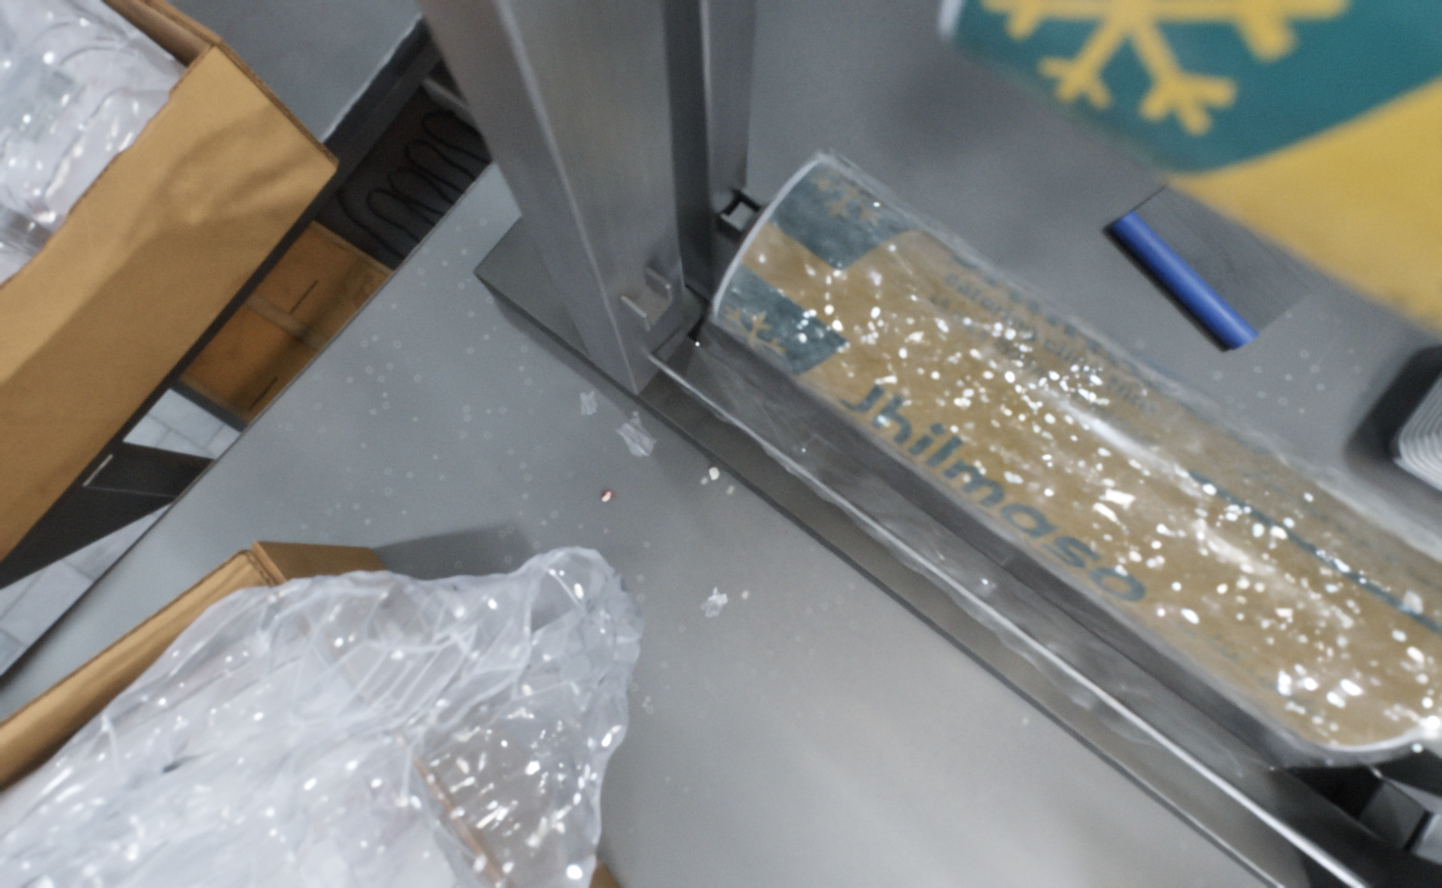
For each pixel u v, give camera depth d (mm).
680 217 536
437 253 716
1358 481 665
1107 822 620
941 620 600
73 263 568
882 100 737
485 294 708
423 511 672
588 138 296
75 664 654
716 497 670
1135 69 154
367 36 756
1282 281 693
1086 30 154
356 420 687
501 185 727
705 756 631
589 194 326
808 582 655
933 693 638
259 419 689
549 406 687
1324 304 693
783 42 750
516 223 666
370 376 695
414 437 684
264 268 778
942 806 623
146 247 608
